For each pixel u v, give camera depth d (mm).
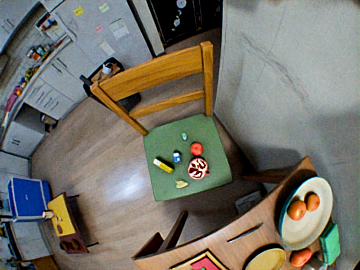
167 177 658
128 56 1337
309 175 271
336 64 111
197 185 615
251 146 775
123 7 831
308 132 290
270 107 436
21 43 680
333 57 110
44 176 1415
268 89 396
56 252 939
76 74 1240
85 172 1265
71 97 1434
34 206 859
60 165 1389
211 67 405
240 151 994
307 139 303
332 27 70
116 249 916
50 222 1135
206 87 496
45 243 935
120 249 913
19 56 776
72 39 816
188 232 889
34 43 843
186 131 717
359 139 94
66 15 595
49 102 1247
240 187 930
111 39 1057
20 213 598
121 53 1257
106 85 382
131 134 1288
